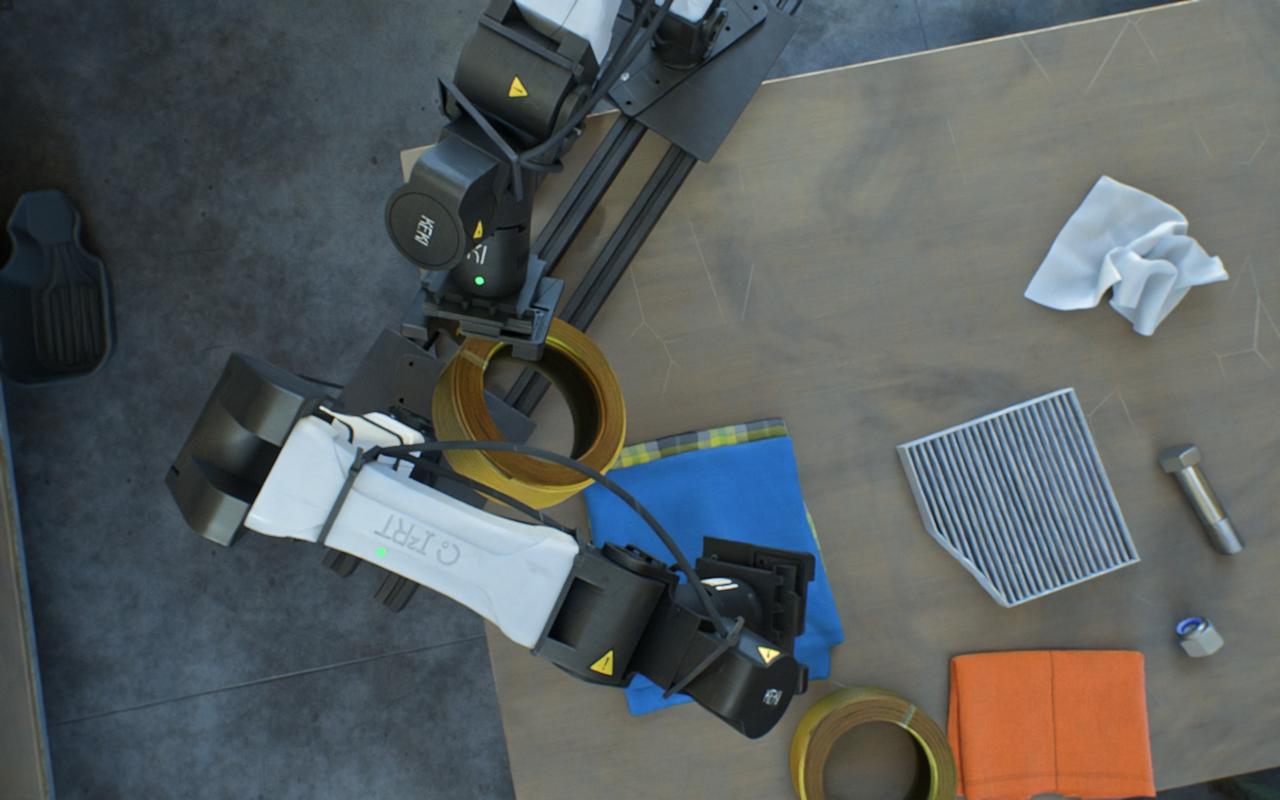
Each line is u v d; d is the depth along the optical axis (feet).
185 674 5.555
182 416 5.714
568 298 3.226
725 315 3.226
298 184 5.874
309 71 5.952
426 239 1.764
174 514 5.652
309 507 1.577
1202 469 3.190
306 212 5.856
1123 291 3.116
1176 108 3.323
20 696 4.900
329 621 5.597
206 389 5.733
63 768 5.492
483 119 1.769
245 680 5.556
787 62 5.994
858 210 3.271
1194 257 3.137
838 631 3.040
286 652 5.575
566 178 3.270
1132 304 3.079
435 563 1.631
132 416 5.711
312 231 5.844
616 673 1.736
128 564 5.618
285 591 5.612
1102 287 3.108
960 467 3.107
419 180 1.692
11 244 5.813
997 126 3.308
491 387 3.191
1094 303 3.136
